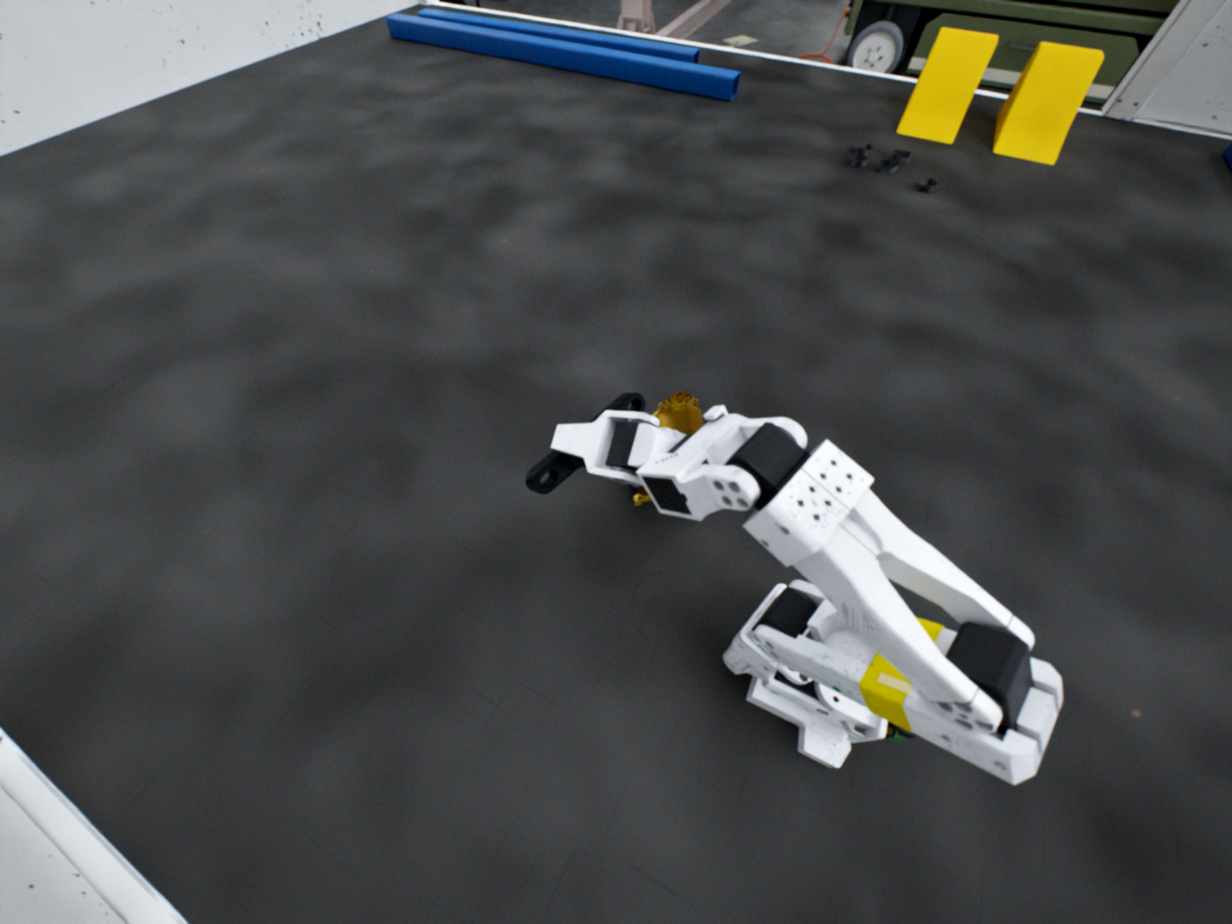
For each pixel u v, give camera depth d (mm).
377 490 516
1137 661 416
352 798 359
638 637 428
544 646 423
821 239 799
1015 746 195
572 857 340
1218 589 453
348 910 323
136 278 736
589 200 872
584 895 328
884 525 219
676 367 624
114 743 379
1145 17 3063
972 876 333
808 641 279
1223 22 949
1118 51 3151
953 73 1021
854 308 695
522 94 1169
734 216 841
